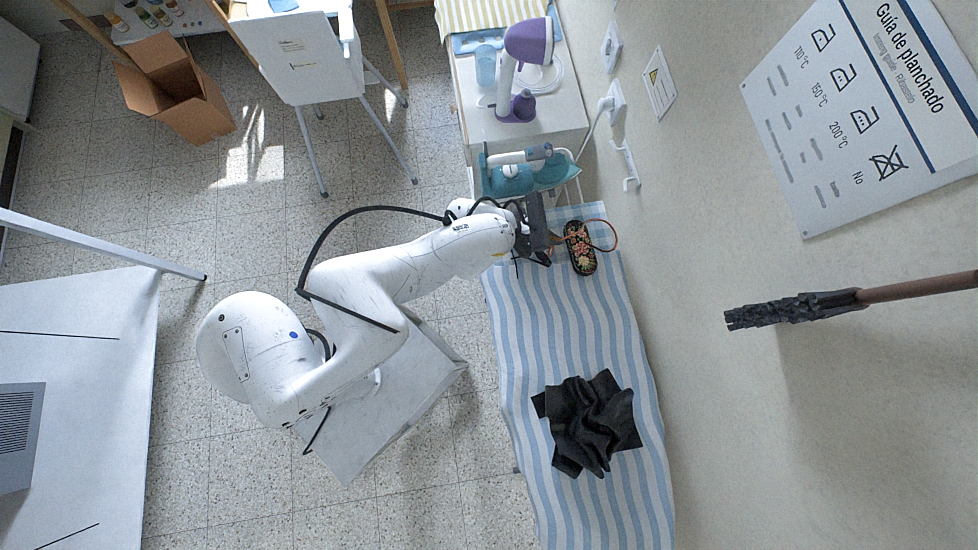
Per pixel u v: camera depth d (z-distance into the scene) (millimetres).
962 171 297
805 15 401
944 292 305
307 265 402
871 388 397
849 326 410
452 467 1589
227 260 1840
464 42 1123
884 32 333
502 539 1517
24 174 1974
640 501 769
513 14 1137
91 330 1520
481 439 1617
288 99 1401
